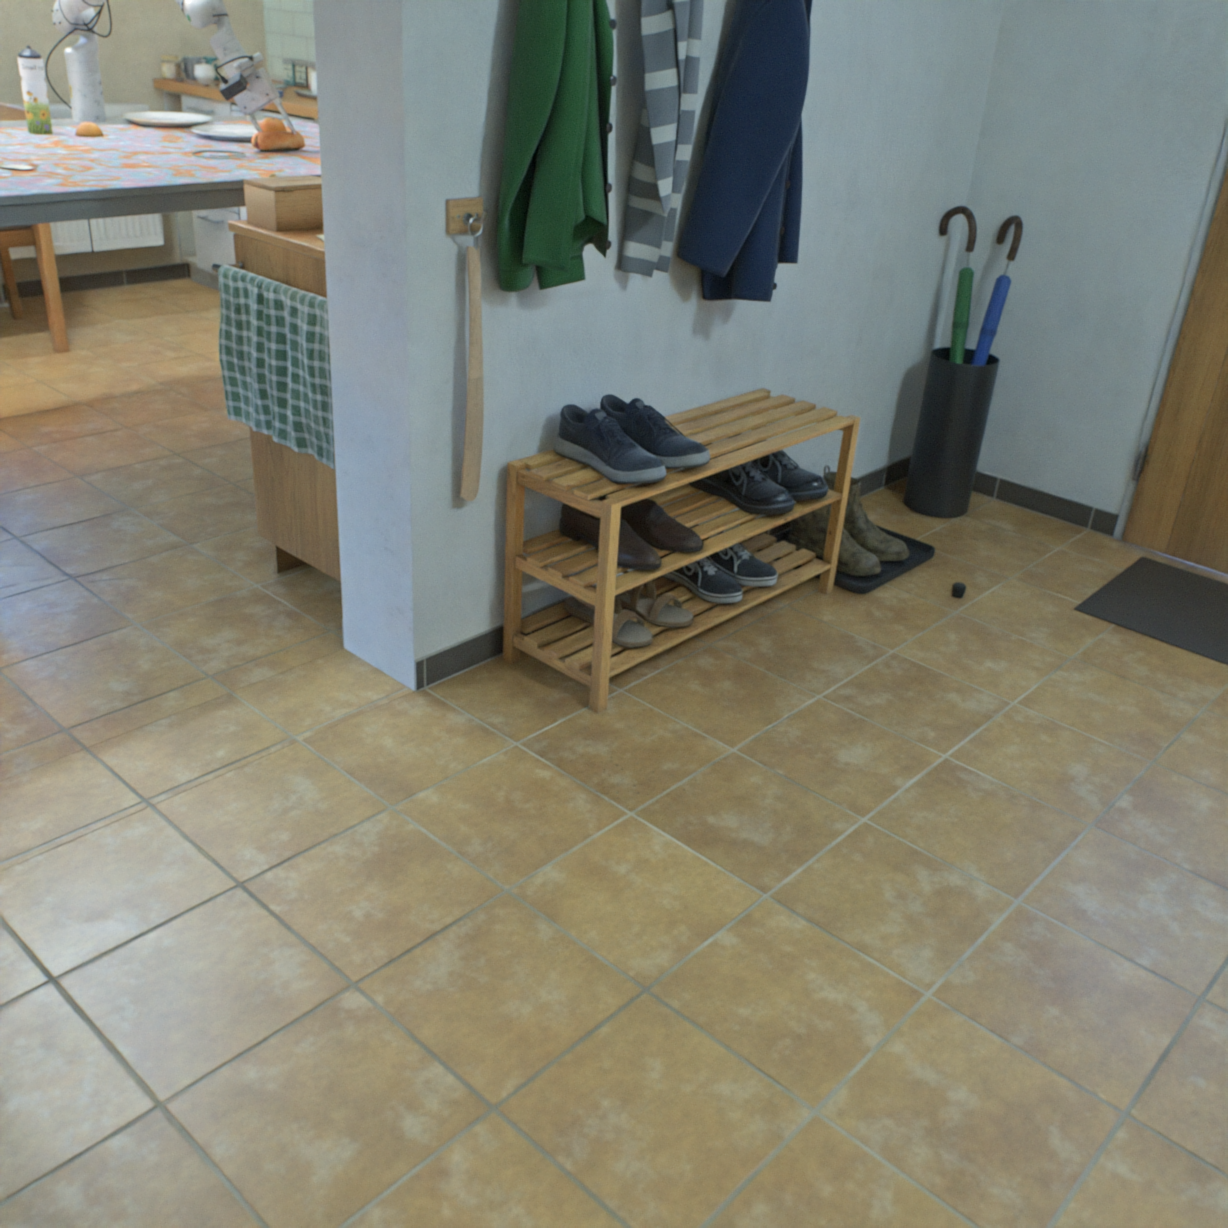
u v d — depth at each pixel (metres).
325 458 2.571
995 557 3.406
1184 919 2.060
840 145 3.008
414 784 2.265
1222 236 3.126
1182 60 3.090
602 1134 1.596
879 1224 1.503
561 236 2.163
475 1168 1.538
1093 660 2.887
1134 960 1.961
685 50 2.305
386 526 2.444
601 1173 1.543
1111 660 2.893
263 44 5.675
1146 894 2.114
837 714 2.589
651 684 2.652
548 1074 1.678
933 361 3.497
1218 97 3.060
